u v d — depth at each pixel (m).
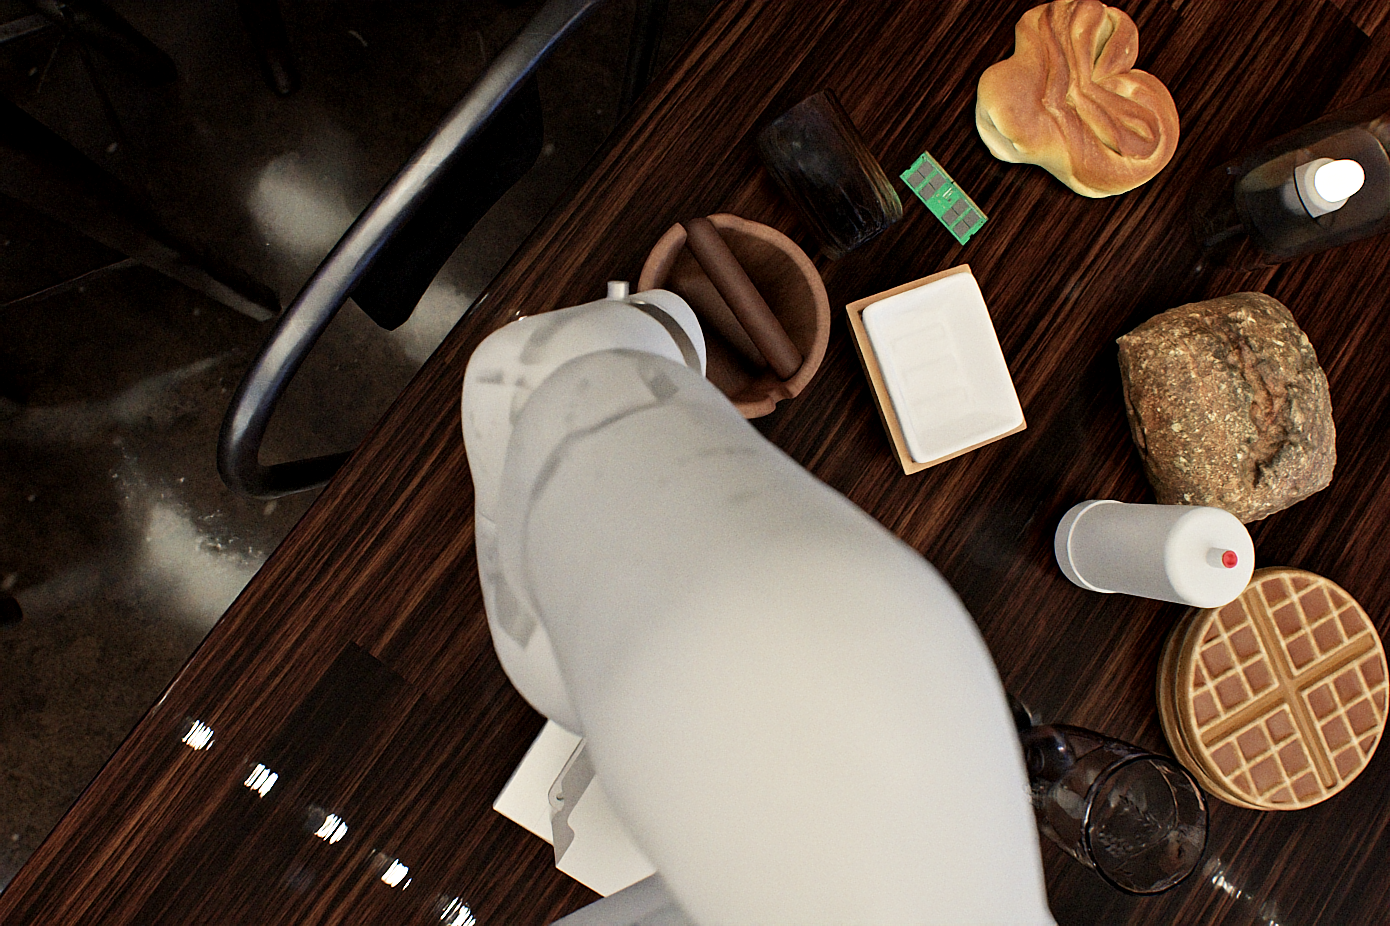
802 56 0.690
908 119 0.701
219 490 1.470
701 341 0.477
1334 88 0.763
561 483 0.240
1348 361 0.753
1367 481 0.751
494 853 0.631
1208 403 0.648
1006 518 0.699
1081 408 0.713
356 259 0.570
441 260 0.727
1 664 1.410
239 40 1.504
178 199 1.479
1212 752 0.675
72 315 1.447
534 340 0.355
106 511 1.442
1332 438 0.669
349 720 0.620
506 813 0.624
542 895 0.635
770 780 0.152
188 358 1.471
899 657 0.157
